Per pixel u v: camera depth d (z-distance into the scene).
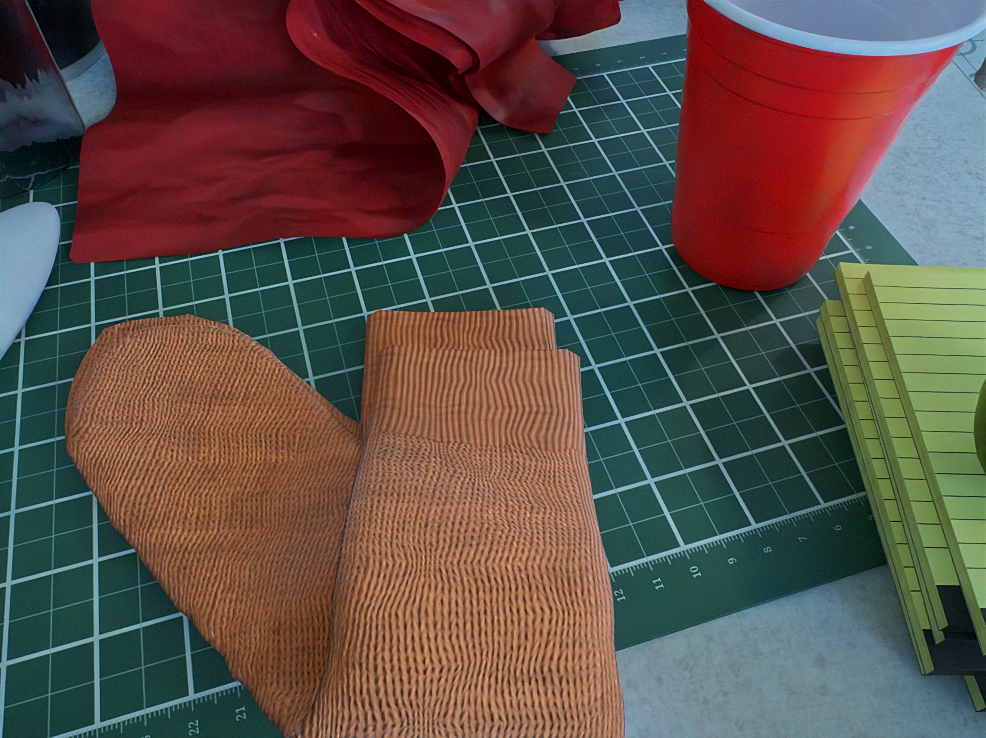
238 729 0.221
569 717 0.190
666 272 0.329
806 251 0.303
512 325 0.300
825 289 0.324
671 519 0.261
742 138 0.263
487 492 0.228
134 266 0.329
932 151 0.384
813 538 0.257
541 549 0.210
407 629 0.195
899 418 0.251
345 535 0.214
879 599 0.248
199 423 0.263
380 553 0.206
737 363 0.300
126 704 0.224
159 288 0.321
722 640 0.240
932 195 0.364
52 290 0.320
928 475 0.237
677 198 0.316
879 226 0.347
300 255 0.333
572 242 0.339
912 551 0.235
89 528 0.257
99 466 0.252
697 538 0.257
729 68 0.248
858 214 0.351
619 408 0.287
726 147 0.270
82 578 0.247
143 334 0.285
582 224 0.346
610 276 0.327
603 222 0.347
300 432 0.260
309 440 0.257
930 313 0.268
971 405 0.247
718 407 0.288
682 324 0.312
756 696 0.230
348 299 0.318
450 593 0.199
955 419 0.244
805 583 0.248
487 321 0.301
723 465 0.273
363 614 0.197
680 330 0.310
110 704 0.224
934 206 0.360
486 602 0.198
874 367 0.261
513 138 0.383
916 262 0.334
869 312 0.275
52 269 0.327
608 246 0.338
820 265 0.332
